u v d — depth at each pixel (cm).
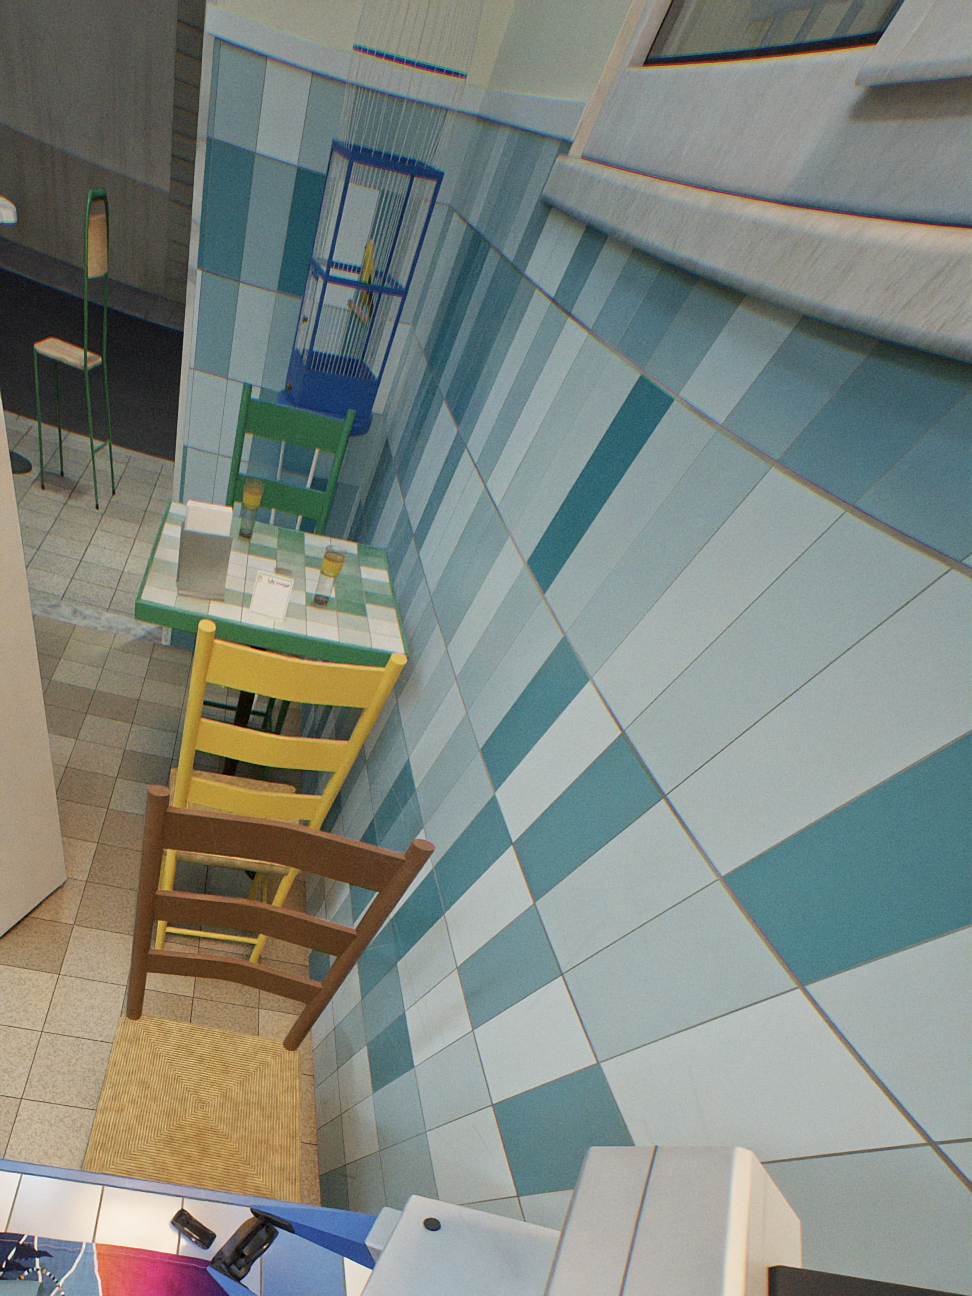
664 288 70.2
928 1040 33.6
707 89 76.3
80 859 167.9
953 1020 33.0
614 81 97.9
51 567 280.5
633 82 92.6
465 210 149.2
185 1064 81.0
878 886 36.8
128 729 212.8
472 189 147.4
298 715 237.8
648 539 61.5
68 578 277.1
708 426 58.3
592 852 58.3
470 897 78.8
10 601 91.7
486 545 96.6
